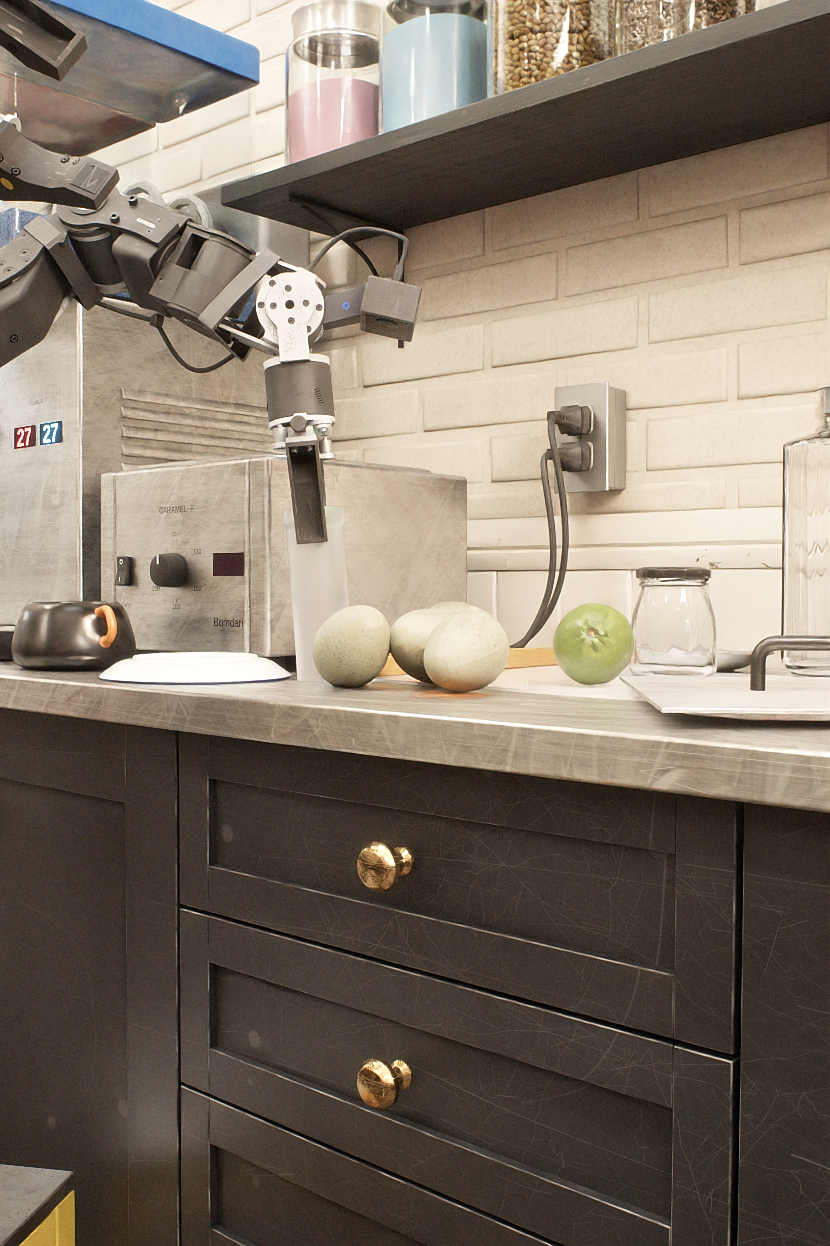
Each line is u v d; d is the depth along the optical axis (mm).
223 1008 989
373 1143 869
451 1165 821
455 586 1351
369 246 1619
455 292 1525
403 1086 843
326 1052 910
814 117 1191
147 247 1077
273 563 1159
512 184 1396
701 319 1302
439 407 1544
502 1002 790
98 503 1385
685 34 1060
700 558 1303
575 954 751
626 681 897
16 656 1178
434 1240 832
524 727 724
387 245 1597
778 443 1248
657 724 721
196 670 1020
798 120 1199
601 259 1383
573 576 1415
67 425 1378
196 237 1091
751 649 1270
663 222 1334
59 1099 1152
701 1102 696
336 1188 895
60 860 1142
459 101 1330
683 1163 704
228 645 1192
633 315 1357
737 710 692
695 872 696
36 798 1167
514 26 1242
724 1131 686
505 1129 800
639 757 672
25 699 1087
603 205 1379
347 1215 899
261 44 1754
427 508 1315
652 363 1342
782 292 1241
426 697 897
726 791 638
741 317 1272
